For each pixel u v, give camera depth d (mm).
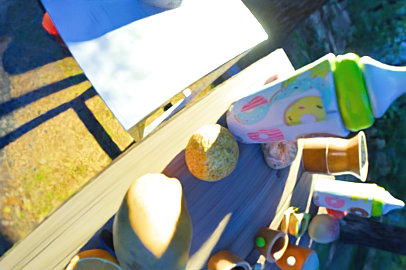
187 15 250
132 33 201
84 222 122
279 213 252
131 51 199
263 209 231
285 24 1157
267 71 272
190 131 188
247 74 245
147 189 109
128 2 200
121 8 195
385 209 161
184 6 249
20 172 520
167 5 222
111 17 187
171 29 232
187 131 187
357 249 3584
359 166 181
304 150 294
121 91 189
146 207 98
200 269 171
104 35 182
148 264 84
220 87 216
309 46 2134
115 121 812
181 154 180
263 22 1261
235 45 294
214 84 1142
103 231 119
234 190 208
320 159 255
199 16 262
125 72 193
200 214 182
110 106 181
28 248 85
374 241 1582
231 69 1128
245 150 224
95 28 175
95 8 175
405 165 2611
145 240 87
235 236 201
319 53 2233
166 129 175
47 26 482
